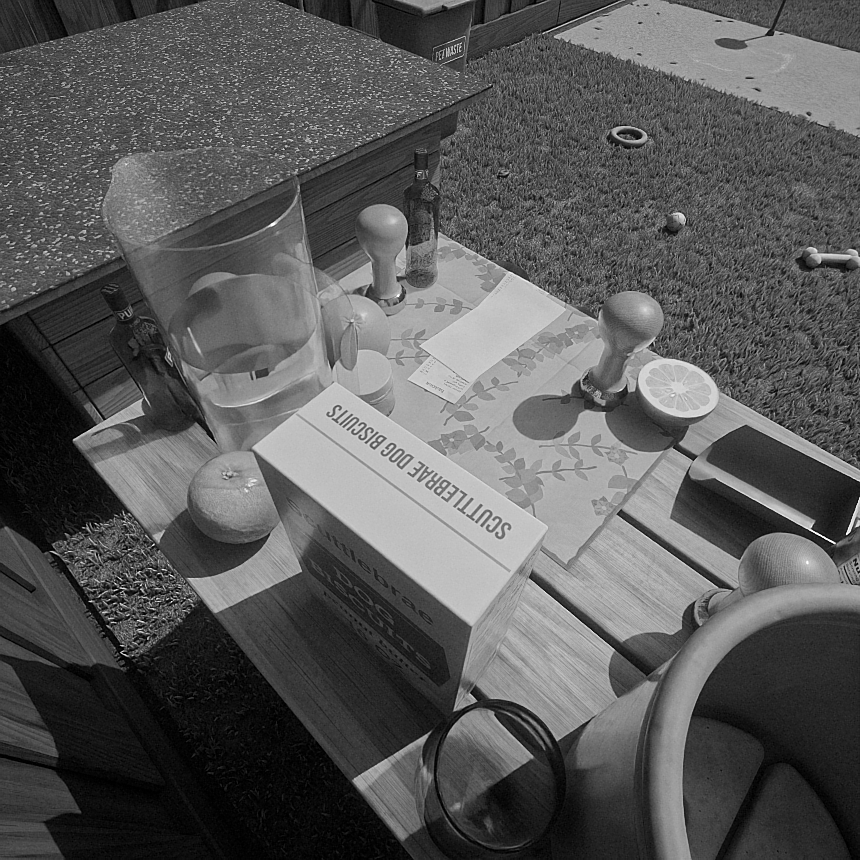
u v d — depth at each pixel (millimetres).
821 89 2888
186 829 839
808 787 338
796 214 2163
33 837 455
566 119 2591
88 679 951
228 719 1058
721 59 3114
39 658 825
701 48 3211
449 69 1351
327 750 374
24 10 1639
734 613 231
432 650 294
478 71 2957
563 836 310
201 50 1400
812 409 1535
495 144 2469
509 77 2889
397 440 284
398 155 1296
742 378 1627
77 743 673
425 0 2018
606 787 250
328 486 267
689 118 2626
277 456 277
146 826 732
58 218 943
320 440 283
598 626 430
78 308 948
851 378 1634
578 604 437
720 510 491
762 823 326
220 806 997
